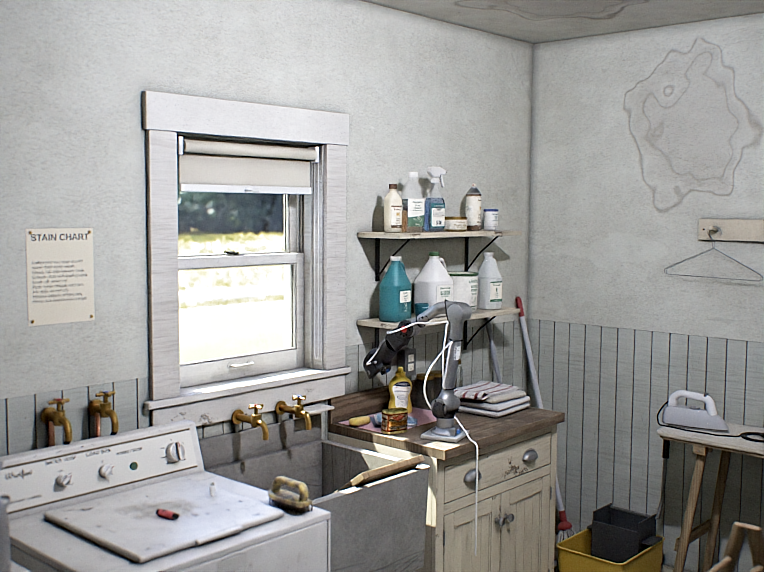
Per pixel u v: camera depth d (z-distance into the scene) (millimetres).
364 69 3563
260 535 2304
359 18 3524
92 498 2578
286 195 3491
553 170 4392
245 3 3109
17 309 2577
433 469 3183
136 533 2255
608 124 4183
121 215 2805
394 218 3530
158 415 2932
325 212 3436
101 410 2723
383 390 3734
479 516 3387
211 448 3093
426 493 3121
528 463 3616
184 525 2314
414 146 3815
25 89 2554
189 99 2935
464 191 4091
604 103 4190
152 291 2882
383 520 2963
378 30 3608
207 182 3073
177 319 2959
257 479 3210
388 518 2981
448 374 3287
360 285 3623
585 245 4299
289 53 3270
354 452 3325
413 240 3849
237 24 3089
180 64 2930
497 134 4252
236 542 2253
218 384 3189
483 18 3838
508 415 3681
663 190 4022
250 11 3127
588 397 4337
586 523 4385
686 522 3601
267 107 3179
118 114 2776
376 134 3637
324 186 3432
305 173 3403
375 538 2942
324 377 3466
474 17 3819
